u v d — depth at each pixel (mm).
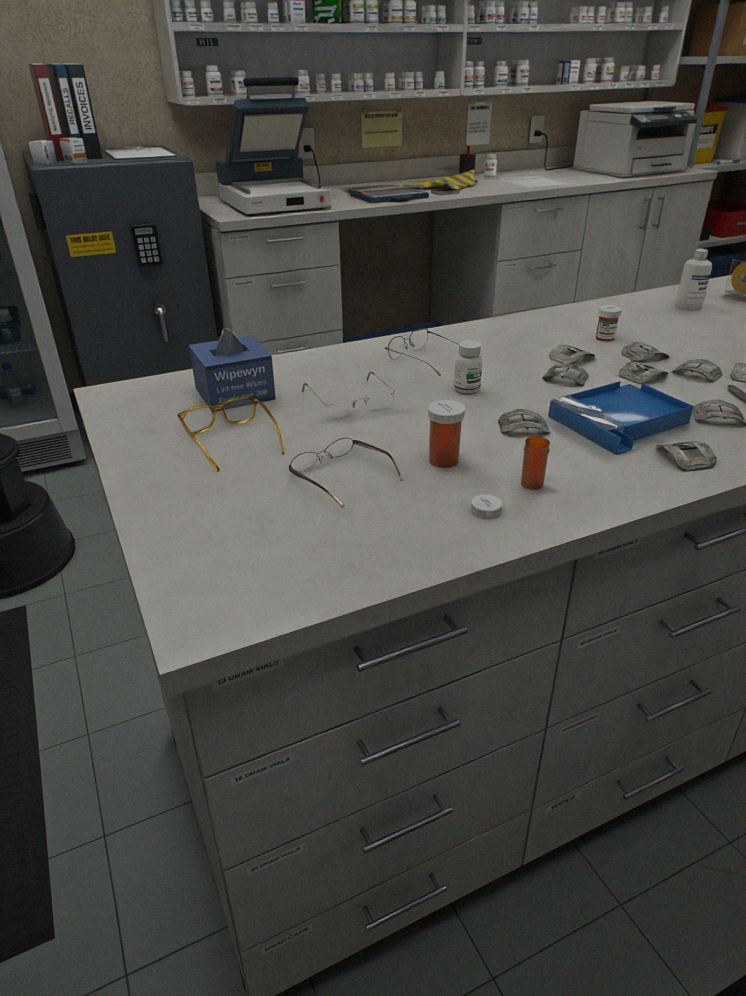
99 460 1107
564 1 3489
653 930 1383
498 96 3574
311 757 937
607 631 1107
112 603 2214
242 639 764
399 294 3868
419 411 1249
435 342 1548
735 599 1239
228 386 1245
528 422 1169
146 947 1364
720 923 1394
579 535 924
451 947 1358
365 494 1015
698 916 1405
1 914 1410
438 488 1027
